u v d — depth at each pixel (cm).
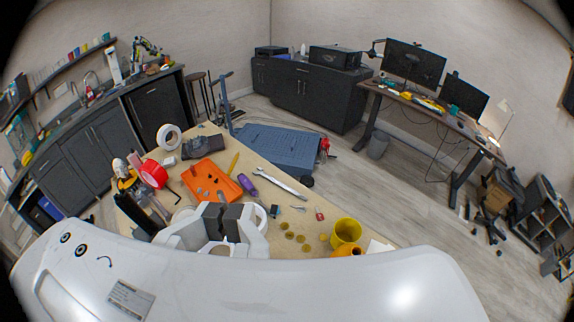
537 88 53.7
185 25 150.4
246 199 54.5
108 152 113.5
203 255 5.2
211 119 230.9
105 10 60.4
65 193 76.7
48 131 61.4
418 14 115.5
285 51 238.4
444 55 124.3
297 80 202.1
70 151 75.4
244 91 284.8
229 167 63.4
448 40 111.4
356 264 5.2
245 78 272.8
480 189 147.5
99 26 66.9
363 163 179.2
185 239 7.4
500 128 111.9
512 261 81.3
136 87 119.9
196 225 8.0
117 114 108.2
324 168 171.3
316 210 52.8
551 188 59.5
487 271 84.9
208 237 8.9
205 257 5.1
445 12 94.0
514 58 63.4
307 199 55.7
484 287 75.4
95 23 60.3
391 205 142.5
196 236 8.0
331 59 163.8
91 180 104.0
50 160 55.5
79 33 49.9
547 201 68.4
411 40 139.8
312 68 179.5
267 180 60.5
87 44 66.7
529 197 87.1
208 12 160.2
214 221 8.5
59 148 62.9
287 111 250.1
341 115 190.5
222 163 65.3
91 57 79.7
